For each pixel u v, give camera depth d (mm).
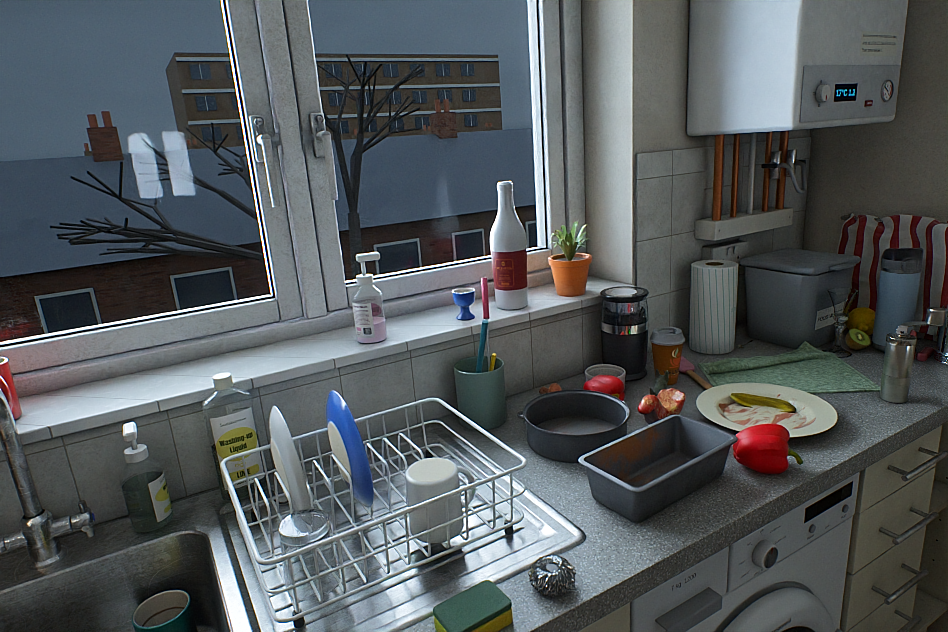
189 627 908
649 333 1576
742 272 1718
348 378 1172
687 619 910
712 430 1020
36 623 877
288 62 1165
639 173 1443
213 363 1157
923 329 1508
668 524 893
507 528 895
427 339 1229
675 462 1053
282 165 1211
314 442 1164
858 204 1679
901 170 1571
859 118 1369
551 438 1081
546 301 1422
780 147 1627
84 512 924
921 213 1551
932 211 1529
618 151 1466
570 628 753
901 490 1252
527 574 811
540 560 795
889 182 1601
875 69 1356
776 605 1039
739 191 1640
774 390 1263
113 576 920
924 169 1526
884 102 1401
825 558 1160
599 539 871
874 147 1615
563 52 1482
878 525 1231
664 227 1523
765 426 1008
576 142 1550
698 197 1563
